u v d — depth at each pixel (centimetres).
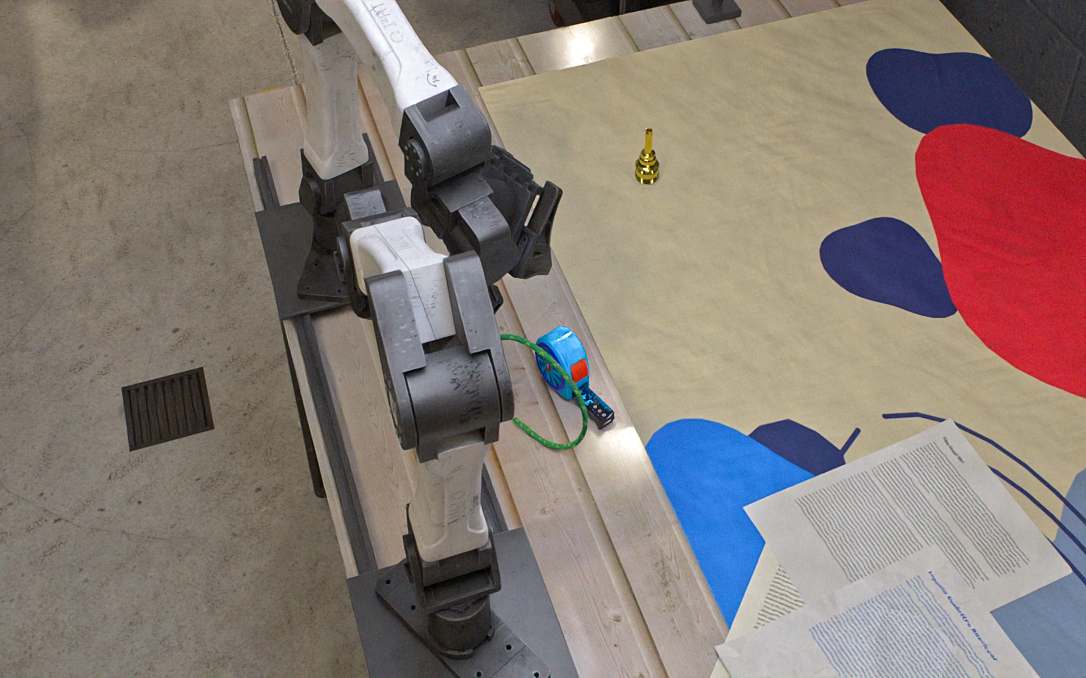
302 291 164.0
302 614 236.2
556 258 172.6
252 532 248.3
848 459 149.6
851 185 181.1
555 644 131.5
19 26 361.7
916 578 138.6
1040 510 144.4
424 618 132.6
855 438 151.6
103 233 304.8
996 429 152.1
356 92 150.3
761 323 164.0
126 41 356.0
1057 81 231.6
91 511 252.1
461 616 125.8
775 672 131.7
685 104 193.8
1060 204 177.7
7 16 365.0
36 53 353.0
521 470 149.5
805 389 156.6
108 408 269.3
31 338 282.8
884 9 209.2
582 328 164.1
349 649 231.3
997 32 245.6
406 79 127.5
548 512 145.5
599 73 199.2
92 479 257.3
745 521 144.1
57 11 366.2
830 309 165.4
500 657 129.5
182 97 338.9
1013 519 143.6
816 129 189.3
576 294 167.9
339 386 158.4
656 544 142.5
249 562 243.8
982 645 133.4
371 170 159.7
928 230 174.7
